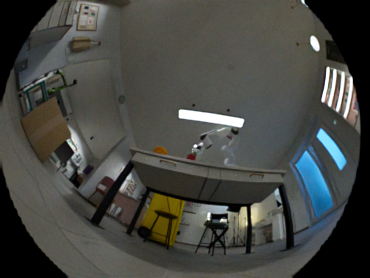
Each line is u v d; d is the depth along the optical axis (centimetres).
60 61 67.9
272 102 178.9
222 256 56.8
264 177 68.6
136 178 391.5
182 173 78.3
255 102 193.7
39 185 13.4
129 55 196.3
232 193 81.1
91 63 218.6
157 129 302.7
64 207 23.3
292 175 182.1
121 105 261.8
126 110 287.4
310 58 70.4
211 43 152.8
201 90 214.2
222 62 169.8
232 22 112.7
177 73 204.8
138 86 240.5
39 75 39.3
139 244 52.1
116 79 218.1
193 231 299.7
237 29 119.3
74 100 331.5
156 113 273.5
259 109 198.8
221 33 134.7
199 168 81.2
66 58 76.5
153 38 166.2
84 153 490.4
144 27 150.8
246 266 17.1
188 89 219.8
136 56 196.1
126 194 225.2
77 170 410.1
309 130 141.2
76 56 94.2
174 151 336.0
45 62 40.1
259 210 281.2
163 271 16.0
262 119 208.5
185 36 154.7
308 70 92.4
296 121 174.0
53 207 13.3
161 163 84.7
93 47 119.2
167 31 153.1
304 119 159.6
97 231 29.9
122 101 259.7
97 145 468.6
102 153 499.5
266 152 253.1
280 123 196.0
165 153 104.0
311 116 131.8
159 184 98.9
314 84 99.0
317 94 98.1
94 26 89.5
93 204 172.6
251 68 157.9
